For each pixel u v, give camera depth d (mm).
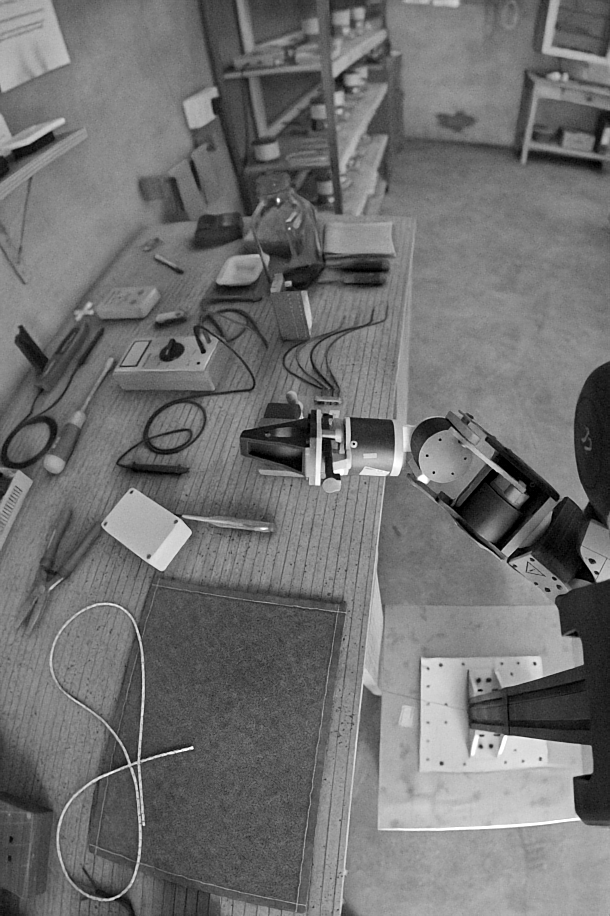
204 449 566
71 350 654
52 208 615
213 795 358
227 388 622
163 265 807
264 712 403
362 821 1043
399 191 2850
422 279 2241
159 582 466
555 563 387
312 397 598
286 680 420
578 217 2764
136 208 867
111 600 456
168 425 586
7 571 464
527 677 813
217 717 397
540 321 2088
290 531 509
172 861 321
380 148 2266
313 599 468
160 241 852
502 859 989
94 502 521
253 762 377
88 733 379
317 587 475
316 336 674
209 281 768
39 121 506
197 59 901
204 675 418
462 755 739
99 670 415
